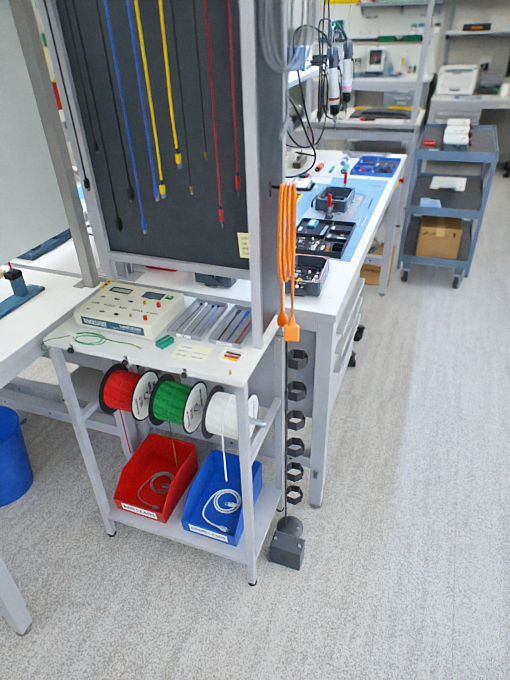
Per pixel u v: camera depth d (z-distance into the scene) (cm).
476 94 516.7
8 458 188.0
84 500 199.1
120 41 117.0
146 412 161.9
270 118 104.1
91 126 127.0
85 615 162.1
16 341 134.2
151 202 137.8
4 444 184.0
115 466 213.1
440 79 512.9
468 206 308.2
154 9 110.6
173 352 127.7
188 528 169.8
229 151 121.8
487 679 144.6
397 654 150.1
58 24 119.3
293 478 165.0
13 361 130.4
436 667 147.2
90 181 139.3
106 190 141.0
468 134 306.5
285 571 171.9
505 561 173.4
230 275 139.8
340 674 146.1
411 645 152.0
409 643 152.5
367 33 554.3
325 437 169.4
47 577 173.2
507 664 147.6
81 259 153.3
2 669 150.4
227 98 115.2
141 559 177.3
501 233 408.3
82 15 116.9
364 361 269.8
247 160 101.4
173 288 157.0
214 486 186.2
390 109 403.1
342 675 145.9
